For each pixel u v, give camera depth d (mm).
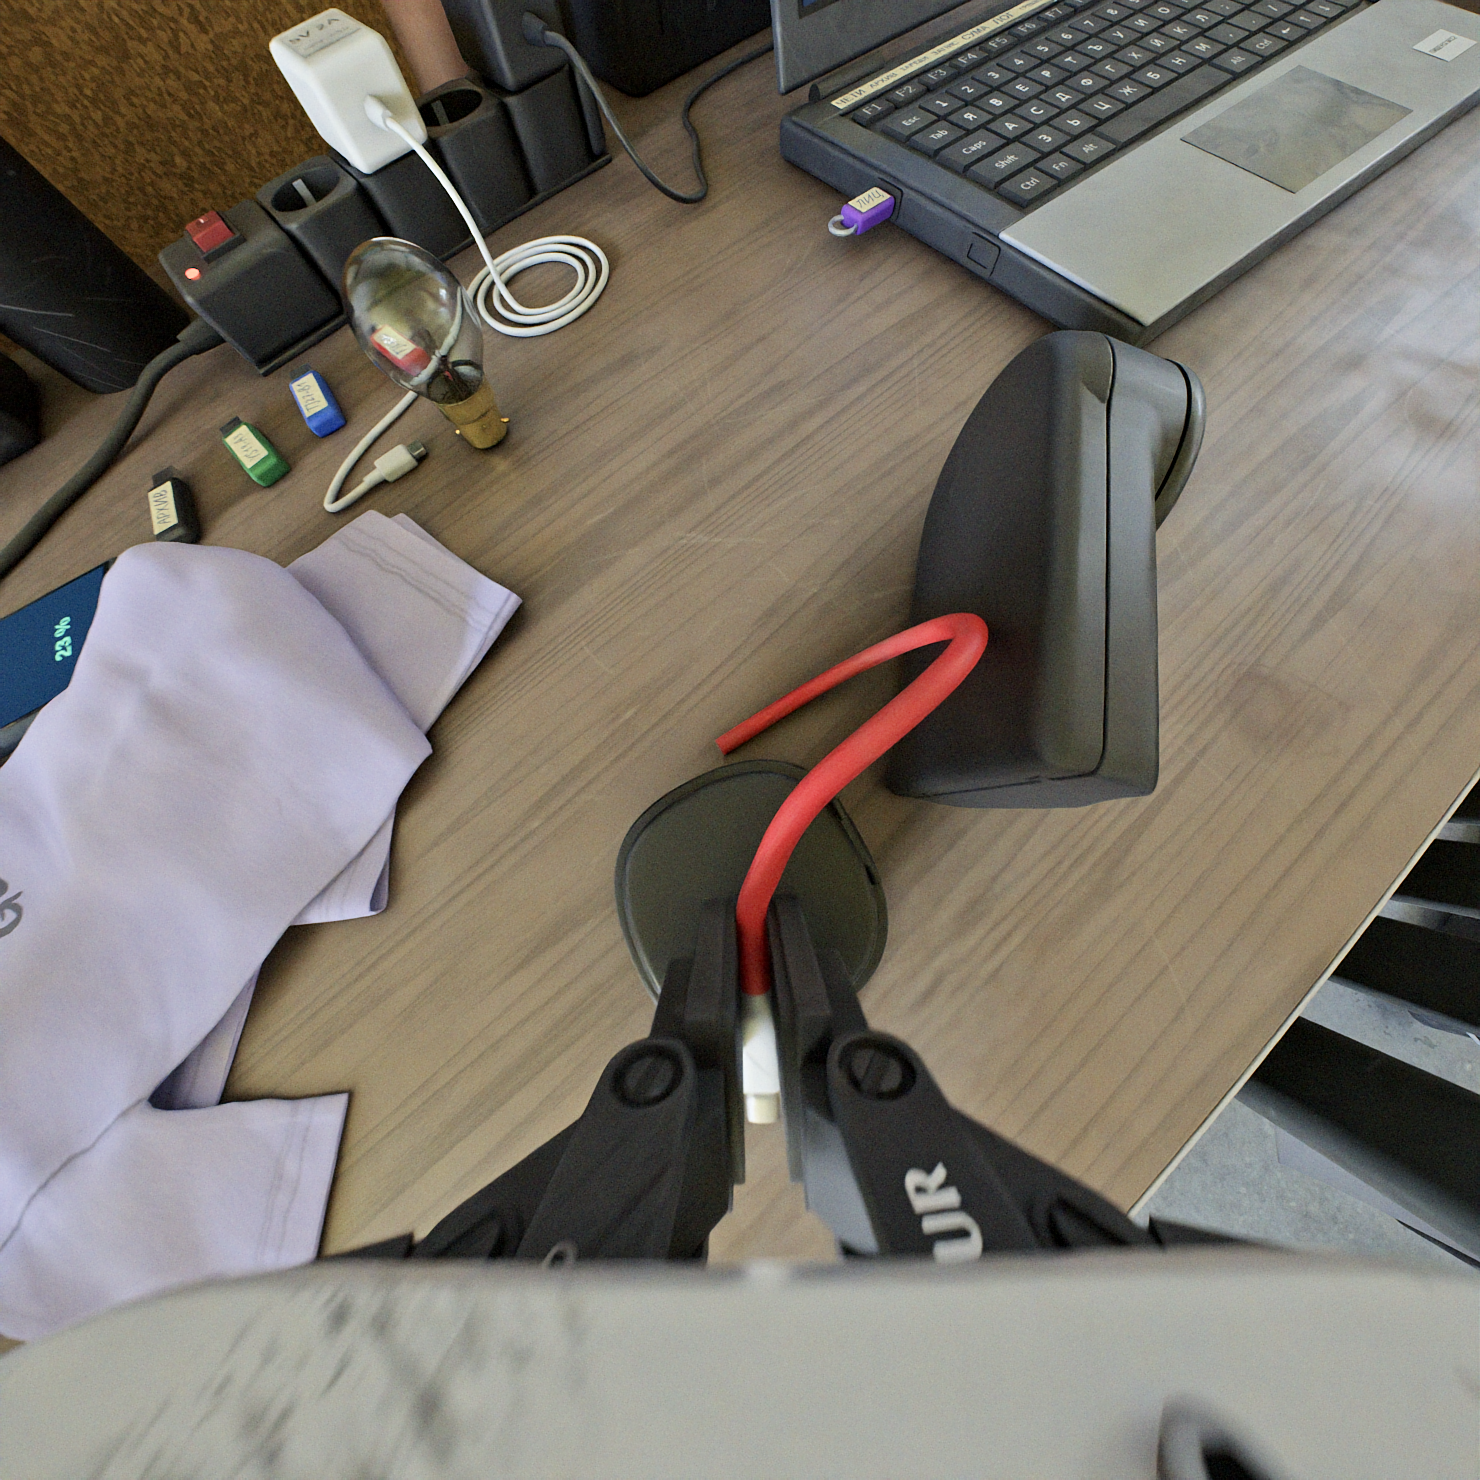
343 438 213
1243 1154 680
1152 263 175
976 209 192
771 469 186
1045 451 94
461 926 147
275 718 151
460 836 155
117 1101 133
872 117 217
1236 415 177
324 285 222
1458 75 196
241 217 207
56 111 265
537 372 214
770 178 242
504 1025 138
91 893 149
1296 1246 644
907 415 189
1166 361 99
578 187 255
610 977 139
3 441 223
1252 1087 177
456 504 195
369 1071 137
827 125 218
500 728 165
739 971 95
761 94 268
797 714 157
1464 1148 129
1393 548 156
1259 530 162
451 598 179
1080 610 81
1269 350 184
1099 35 224
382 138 195
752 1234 119
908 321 204
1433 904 203
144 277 230
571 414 204
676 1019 69
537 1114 131
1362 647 148
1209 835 136
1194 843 136
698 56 279
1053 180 193
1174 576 160
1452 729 138
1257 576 157
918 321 203
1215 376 183
